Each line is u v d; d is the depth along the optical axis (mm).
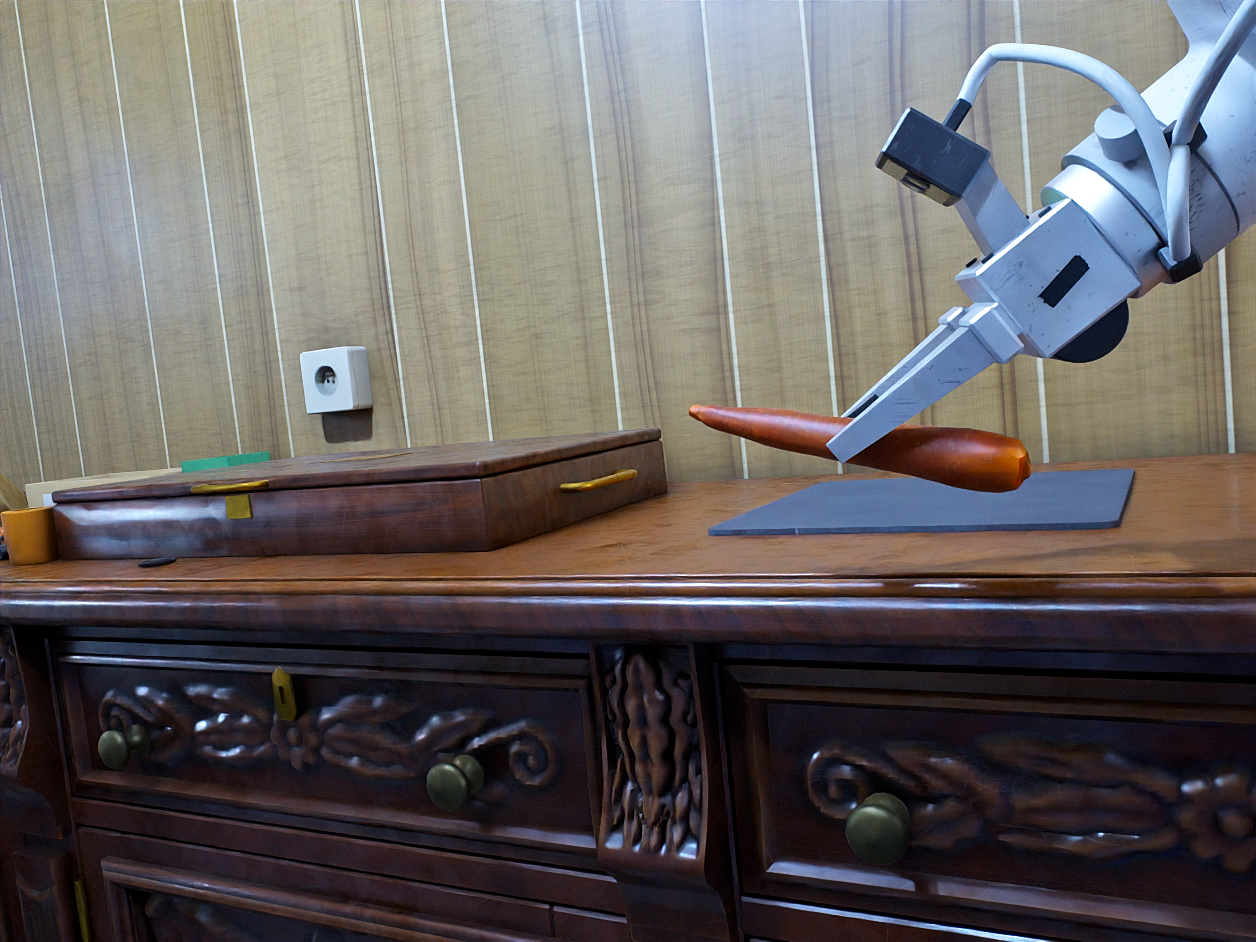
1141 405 910
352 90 1264
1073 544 539
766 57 1025
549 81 1139
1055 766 522
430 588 634
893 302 997
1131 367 910
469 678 680
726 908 599
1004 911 538
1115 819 511
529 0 1138
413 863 726
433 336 1252
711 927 605
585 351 1158
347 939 779
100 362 1536
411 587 641
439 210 1226
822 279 1026
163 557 887
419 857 722
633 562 622
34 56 1523
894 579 506
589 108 1120
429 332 1254
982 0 929
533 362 1191
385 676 713
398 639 707
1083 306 423
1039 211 458
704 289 1084
